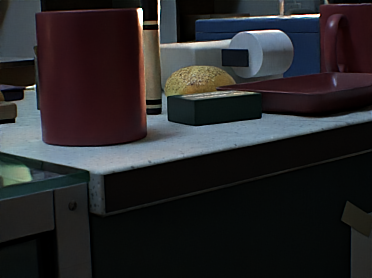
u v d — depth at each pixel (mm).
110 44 574
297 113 711
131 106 591
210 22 1165
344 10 921
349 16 920
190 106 667
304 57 1043
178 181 537
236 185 594
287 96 704
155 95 747
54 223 488
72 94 576
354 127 669
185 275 567
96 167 503
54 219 488
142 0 735
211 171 558
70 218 494
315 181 659
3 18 2343
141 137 604
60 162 527
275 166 604
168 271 555
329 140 647
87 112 577
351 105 733
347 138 664
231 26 1134
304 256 658
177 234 558
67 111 580
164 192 530
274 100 717
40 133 657
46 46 582
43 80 591
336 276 692
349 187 693
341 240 692
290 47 931
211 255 583
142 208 534
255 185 609
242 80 957
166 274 554
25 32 2263
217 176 562
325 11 940
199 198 569
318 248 671
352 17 920
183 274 565
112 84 579
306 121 675
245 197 602
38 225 479
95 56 572
